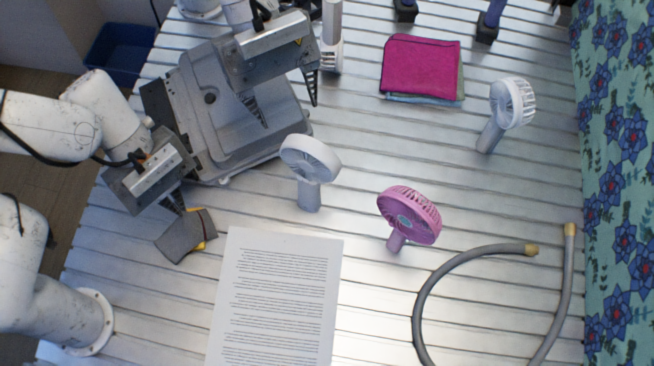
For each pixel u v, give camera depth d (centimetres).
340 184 90.1
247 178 90.1
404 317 80.9
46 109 53.2
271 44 57.5
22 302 52.5
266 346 76.2
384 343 77.8
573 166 93.0
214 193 88.6
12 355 153.4
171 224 85.3
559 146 95.1
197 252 84.9
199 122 87.5
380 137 94.6
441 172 91.7
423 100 97.3
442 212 88.1
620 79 81.0
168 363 75.2
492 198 89.6
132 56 211.9
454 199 89.3
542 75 102.8
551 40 108.6
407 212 67.1
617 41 83.5
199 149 85.7
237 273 81.3
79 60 195.8
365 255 84.3
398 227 73.7
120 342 76.3
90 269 81.5
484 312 80.2
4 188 182.2
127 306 79.0
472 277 83.4
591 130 90.8
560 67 104.3
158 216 86.4
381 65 103.8
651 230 64.7
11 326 51.1
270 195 89.1
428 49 101.7
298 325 77.8
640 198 69.3
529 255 83.4
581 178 91.9
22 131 51.2
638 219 68.9
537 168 92.6
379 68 102.0
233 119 85.7
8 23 178.2
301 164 72.6
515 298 81.3
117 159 69.5
